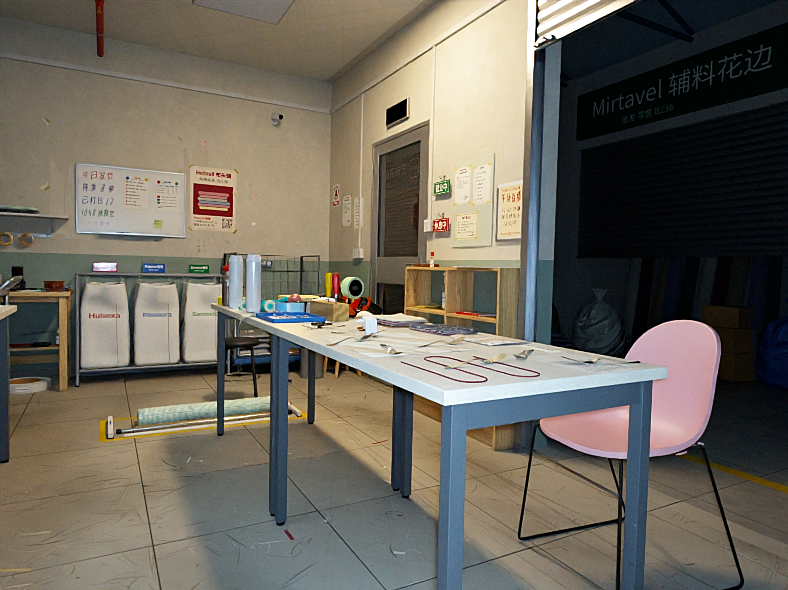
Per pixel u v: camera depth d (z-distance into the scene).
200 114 4.934
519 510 2.186
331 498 2.260
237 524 2.013
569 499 2.303
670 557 1.848
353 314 2.345
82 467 2.538
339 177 5.357
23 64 4.273
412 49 4.087
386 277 4.472
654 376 1.243
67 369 4.065
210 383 4.409
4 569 1.681
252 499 2.231
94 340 4.254
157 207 4.787
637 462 1.273
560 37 2.640
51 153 4.393
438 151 3.772
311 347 1.573
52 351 4.467
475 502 2.252
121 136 4.632
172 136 4.829
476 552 1.851
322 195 5.549
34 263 4.375
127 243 4.697
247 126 5.145
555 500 2.290
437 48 3.781
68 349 4.422
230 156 5.083
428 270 3.823
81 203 4.503
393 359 1.282
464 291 3.367
